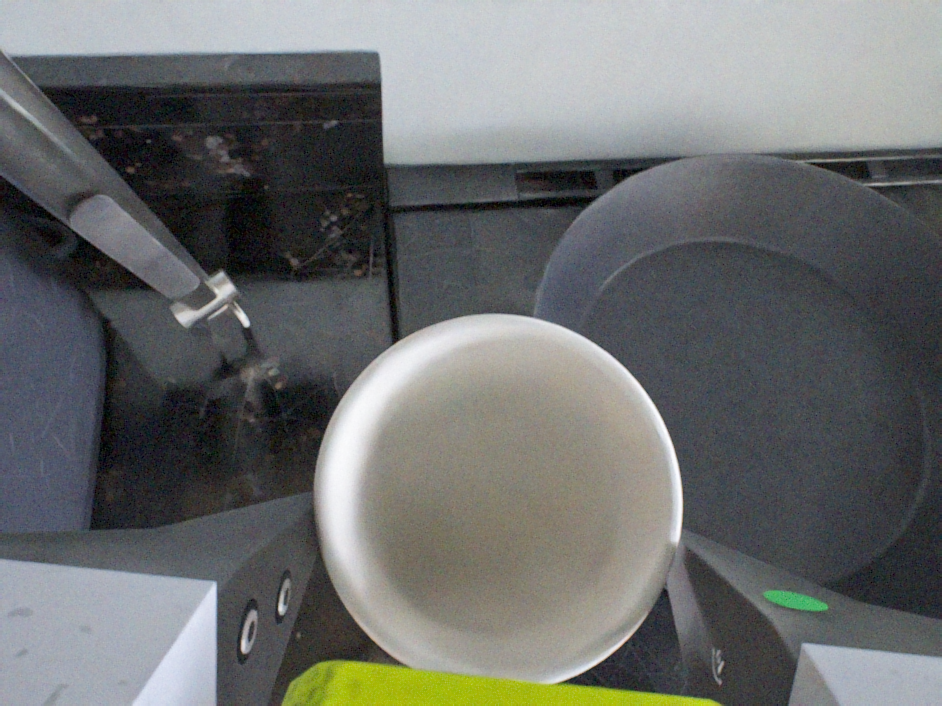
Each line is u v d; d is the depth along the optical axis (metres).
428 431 0.176
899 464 0.401
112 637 0.074
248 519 0.117
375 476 0.158
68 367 0.340
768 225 0.444
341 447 0.133
